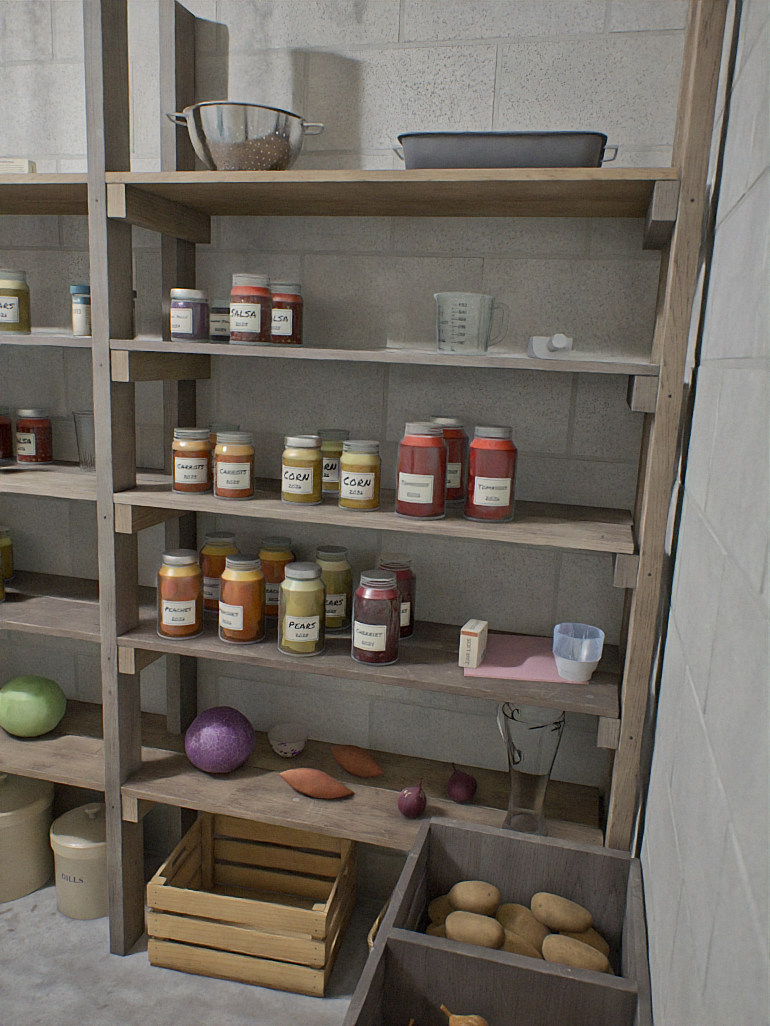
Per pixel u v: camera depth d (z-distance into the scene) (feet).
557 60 5.180
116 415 5.216
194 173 4.732
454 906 4.718
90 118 4.822
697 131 4.037
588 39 5.123
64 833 6.285
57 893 6.395
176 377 5.662
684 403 4.828
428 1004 3.989
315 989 5.635
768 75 3.008
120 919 5.902
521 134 4.371
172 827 6.682
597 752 5.964
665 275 4.977
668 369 4.275
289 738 6.382
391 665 5.184
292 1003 5.614
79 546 6.763
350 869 6.257
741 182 3.408
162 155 5.639
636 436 5.484
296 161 5.720
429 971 3.953
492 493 4.816
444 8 5.294
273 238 5.864
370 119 5.540
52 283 6.375
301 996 5.678
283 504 5.163
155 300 6.185
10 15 6.051
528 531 4.691
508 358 4.479
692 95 4.014
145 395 6.352
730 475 2.990
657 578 4.490
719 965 2.349
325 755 6.267
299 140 5.074
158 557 6.593
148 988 5.686
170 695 6.448
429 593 6.067
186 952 5.775
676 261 4.170
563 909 4.606
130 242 5.187
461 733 6.208
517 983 3.843
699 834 2.914
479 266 5.536
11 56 6.110
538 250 5.424
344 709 6.423
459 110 5.386
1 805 6.382
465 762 6.245
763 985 1.858
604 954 4.602
